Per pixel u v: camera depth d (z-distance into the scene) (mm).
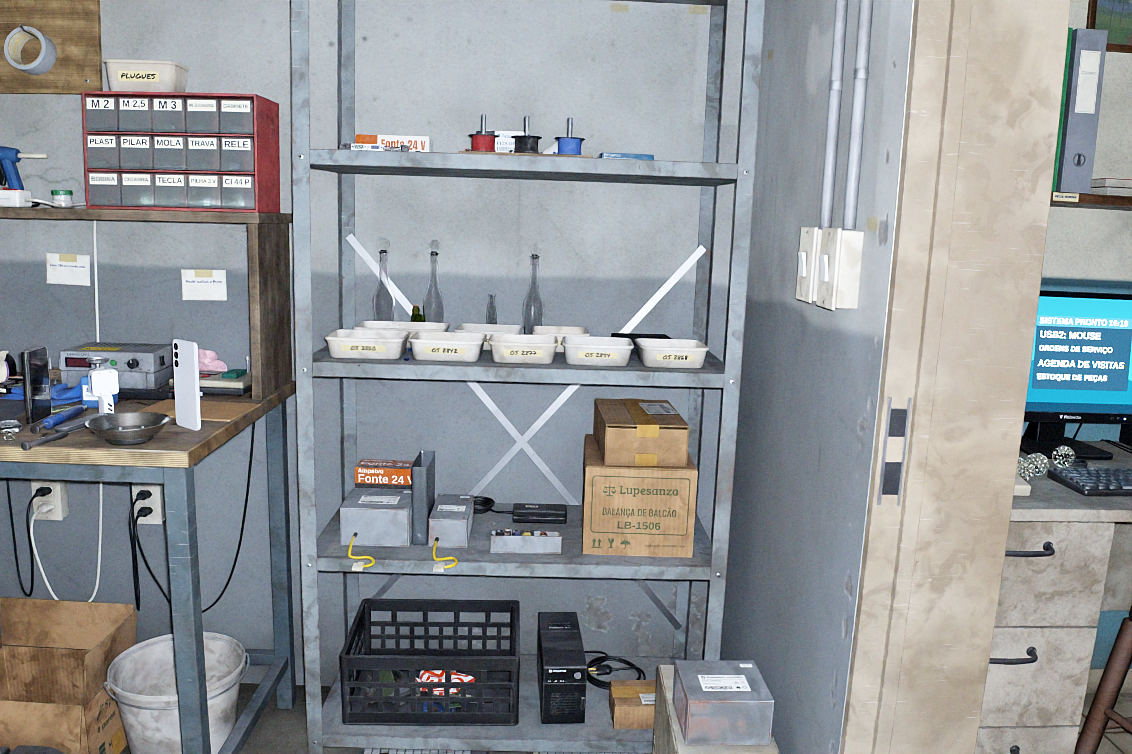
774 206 1700
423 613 2181
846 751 1223
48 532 2185
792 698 1476
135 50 1980
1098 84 1781
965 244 1096
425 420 2158
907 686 1207
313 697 1843
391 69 2006
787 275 1596
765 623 1671
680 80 2028
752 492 1811
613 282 2109
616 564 1817
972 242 1096
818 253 1326
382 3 1978
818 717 1336
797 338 1522
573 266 2099
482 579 2237
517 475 2190
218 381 1861
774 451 1651
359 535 1864
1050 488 1732
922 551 1170
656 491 1840
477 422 2162
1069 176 1815
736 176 1675
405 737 1872
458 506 1951
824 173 1338
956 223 1091
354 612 2234
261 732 2058
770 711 1461
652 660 2248
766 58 1787
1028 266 1104
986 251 1099
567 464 2188
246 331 2106
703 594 2261
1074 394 1986
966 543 1170
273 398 1894
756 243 1839
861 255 1219
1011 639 1656
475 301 2108
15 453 1424
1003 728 1692
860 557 1189
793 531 1510
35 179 2026
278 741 2026
